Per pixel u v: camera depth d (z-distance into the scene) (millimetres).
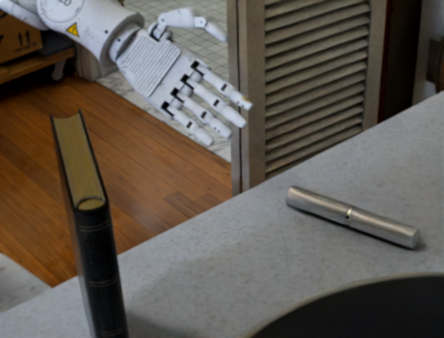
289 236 891
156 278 839
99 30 939
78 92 2776
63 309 803
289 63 1679
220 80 933
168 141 2490
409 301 416
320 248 872
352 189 962
